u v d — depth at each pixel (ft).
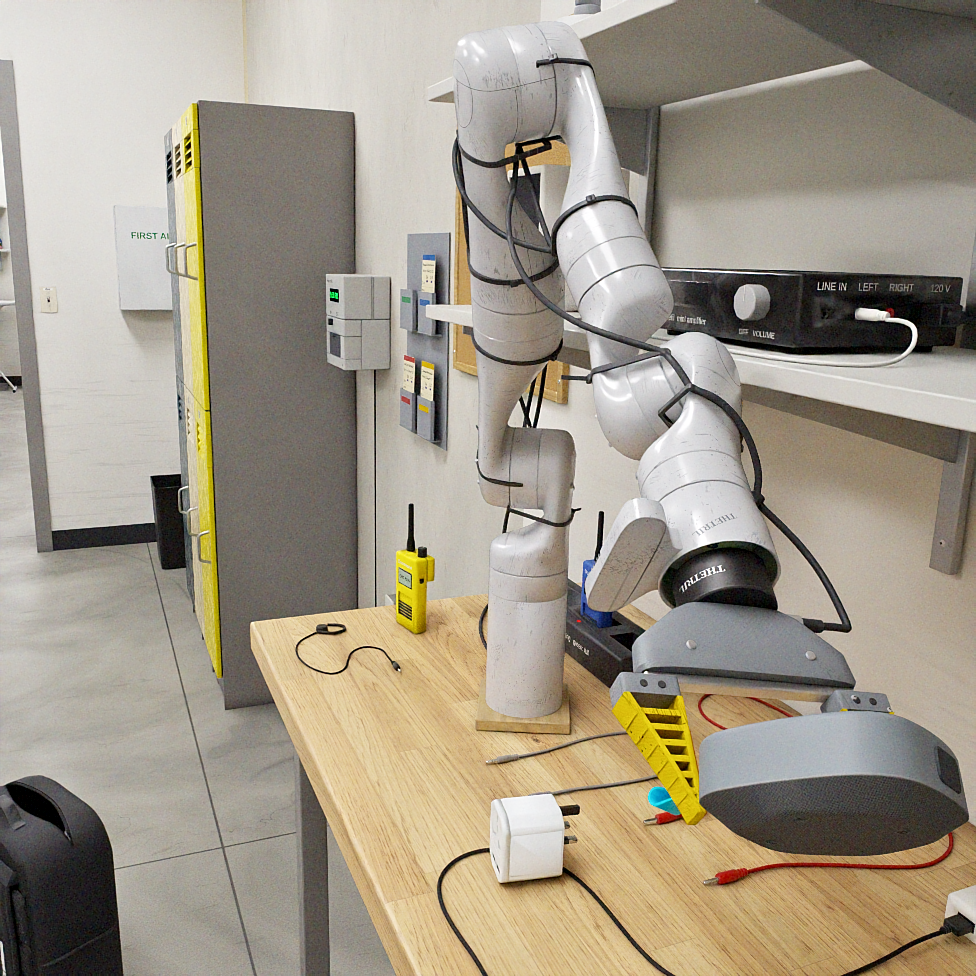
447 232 7.080
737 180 3.989
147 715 9.872
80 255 14.289
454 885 2.731
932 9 2.572
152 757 9.061
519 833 2.675
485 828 3.008
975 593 3.044
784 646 1.786
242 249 9.044
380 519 9.320
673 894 2.714
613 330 2.313
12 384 32.481
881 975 2.417
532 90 2.533
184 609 12.795
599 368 2.281
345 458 9.910
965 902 2.562
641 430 2.235
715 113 4.091
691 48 3.147
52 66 13.586
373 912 2.749
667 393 2.190
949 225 3.035
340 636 4.481
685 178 4.325
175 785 8.599
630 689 1.645
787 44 3.046
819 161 3.544
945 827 1.396
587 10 3.526
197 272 9.054
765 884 2.767
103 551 15.127
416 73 7.498
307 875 4.746
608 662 3.987
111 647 11.520
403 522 8.635
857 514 3.495
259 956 6.536
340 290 8.417
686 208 4.335
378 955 6.577
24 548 15.171
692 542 1.857
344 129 9.152
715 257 4.164
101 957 5.601
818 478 3.671
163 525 14.149
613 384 2.265
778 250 3.788
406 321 7.811
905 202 3.190
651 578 1.917
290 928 6.817
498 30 2.552
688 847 2.935
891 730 1.331
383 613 4.780
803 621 1.882
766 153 3.811
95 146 14.033
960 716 3.130
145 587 13.580
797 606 3.833
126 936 6.687
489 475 3.423
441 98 4.305
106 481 15.175
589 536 5.408
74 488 15.012
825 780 1.322
